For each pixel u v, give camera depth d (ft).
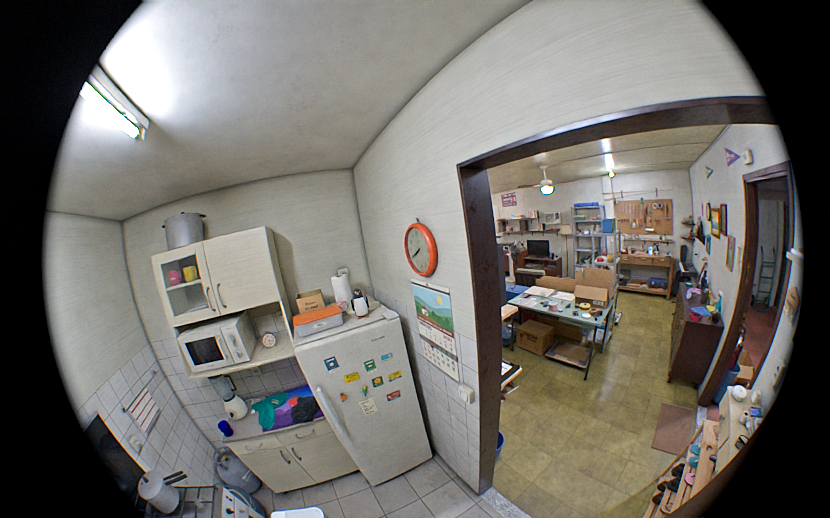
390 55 1.476
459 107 1.788
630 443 2.800
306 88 1.660
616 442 3.098
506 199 20.661
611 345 7.146
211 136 1.680
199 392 3.058
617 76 0.642
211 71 0.814
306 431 3.379
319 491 3.310
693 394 2.599
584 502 1.981
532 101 1.191
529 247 18.652
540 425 4.851
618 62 0.588
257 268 3.266
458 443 3.403
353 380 3.281
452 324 2.725
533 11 0.801
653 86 0.491
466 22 1.093
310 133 2.715
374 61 1.525
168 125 1.009
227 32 0.562
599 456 2.990
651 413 3.216
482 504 2.885
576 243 15.356
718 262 3.149
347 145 3.569
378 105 2.414
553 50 0.878
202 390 3.120
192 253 2.540
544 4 0.704
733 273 1.841
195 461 1.892
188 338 2.380
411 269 3.403
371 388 3.469
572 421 4.529
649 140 4.091
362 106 2.355
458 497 3.207
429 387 3.907
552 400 5.665
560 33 0.767
